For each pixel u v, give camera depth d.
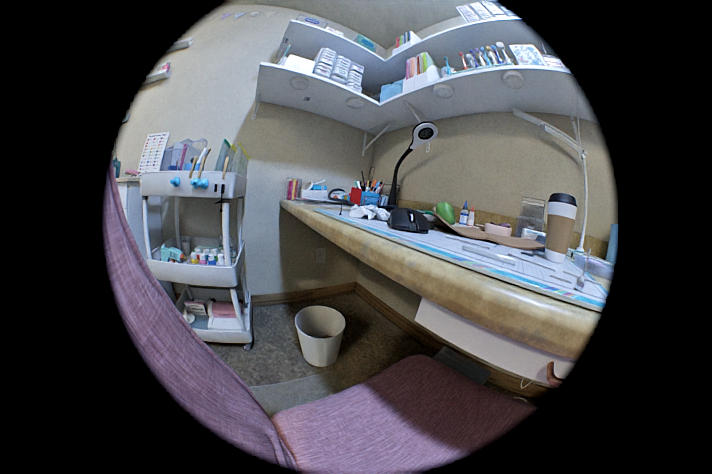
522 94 0.260
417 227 0.246
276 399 0.298
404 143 0.950
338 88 0.600
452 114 0.640
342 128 1.008
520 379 0.211
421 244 0.176
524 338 0.053
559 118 0.190
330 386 0.438
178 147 0.324
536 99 0.226
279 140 0.797
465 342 0.122
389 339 0.789
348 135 1.046
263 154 0.763
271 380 0.385
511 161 0.452
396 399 0.174
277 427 0.076
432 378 0.219
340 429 0.101
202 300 0.592
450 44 0.394
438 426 0.089
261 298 0.869
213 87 0.439
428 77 0.489
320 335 0.705
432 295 0.130
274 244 0.897
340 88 0.600
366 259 0.210
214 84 0.434
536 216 0.374
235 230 0.743
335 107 0.792
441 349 0.583
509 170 0.466
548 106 0.203
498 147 0.493
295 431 0.079
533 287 0.068
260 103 0.663
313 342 0.496
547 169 0.313
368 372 0.543
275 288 0.934
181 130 0.405
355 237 0.233
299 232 0.982
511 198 0.469
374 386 0.211
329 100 0.715
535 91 0.196
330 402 0.164
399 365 0.276
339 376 0.503
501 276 0.094
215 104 0.496
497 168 0.512
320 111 0.845
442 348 0.587
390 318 0.973
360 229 0.257
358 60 0.696
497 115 0.461
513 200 0.461
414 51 0.538
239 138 0.656
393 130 1.026
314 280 1.099
